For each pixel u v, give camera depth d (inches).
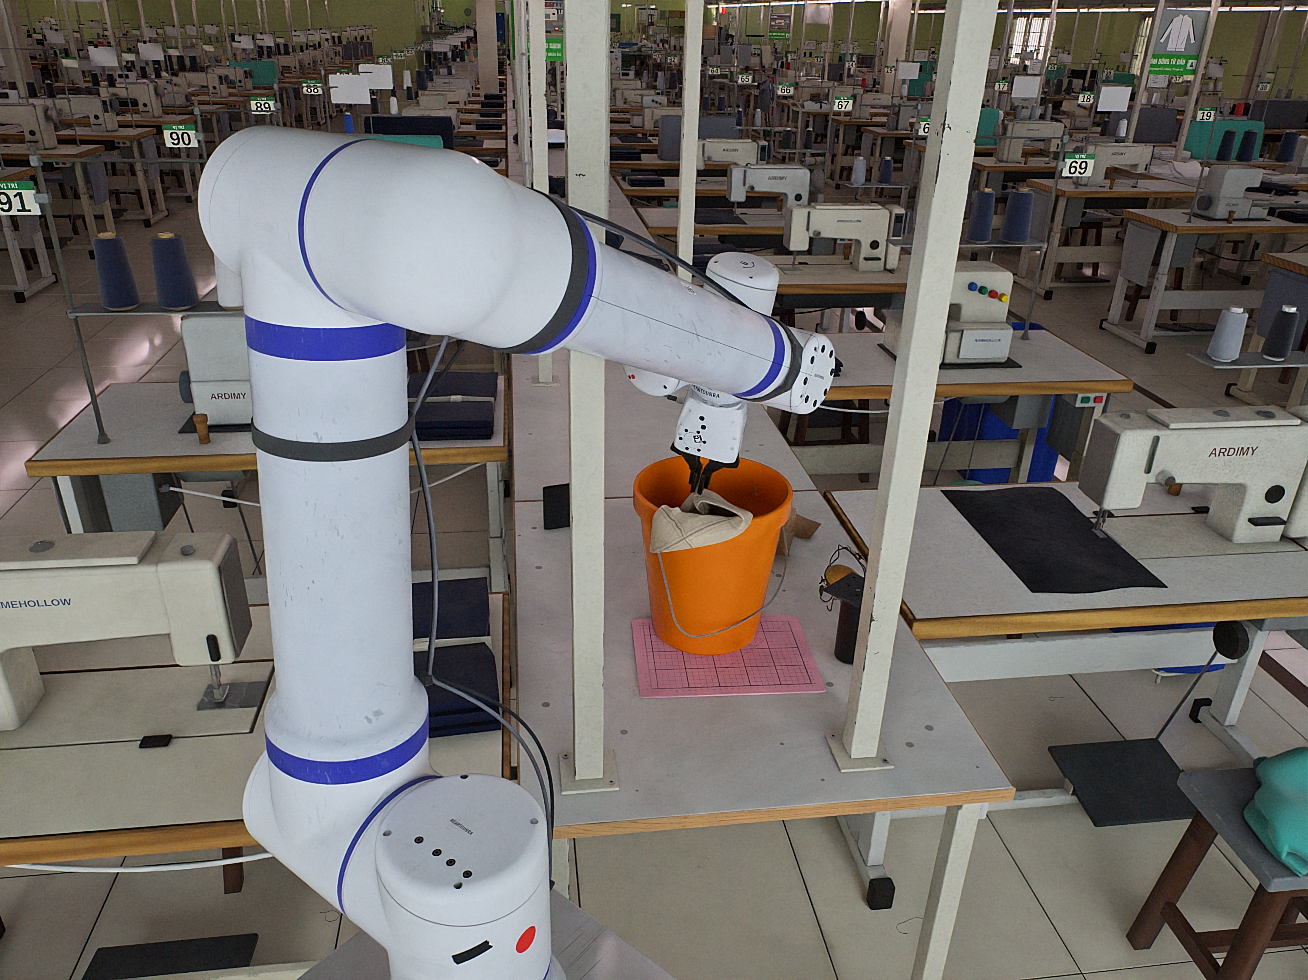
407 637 36.61
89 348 210.07
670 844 87.95
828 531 80.51
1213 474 77.09
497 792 36.66
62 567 52.44
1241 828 67.53
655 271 35.15
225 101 440.03
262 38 529.79
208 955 73.14
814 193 208.07
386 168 26.28
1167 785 92.12
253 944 74.29
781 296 164.34
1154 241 219.79
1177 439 75.17
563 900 45.84
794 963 77.16
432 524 37.05
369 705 35.77
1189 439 75.32
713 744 56.43
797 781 53.85
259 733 56.27
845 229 162.33
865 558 77.55
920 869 86.09
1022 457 139.83
